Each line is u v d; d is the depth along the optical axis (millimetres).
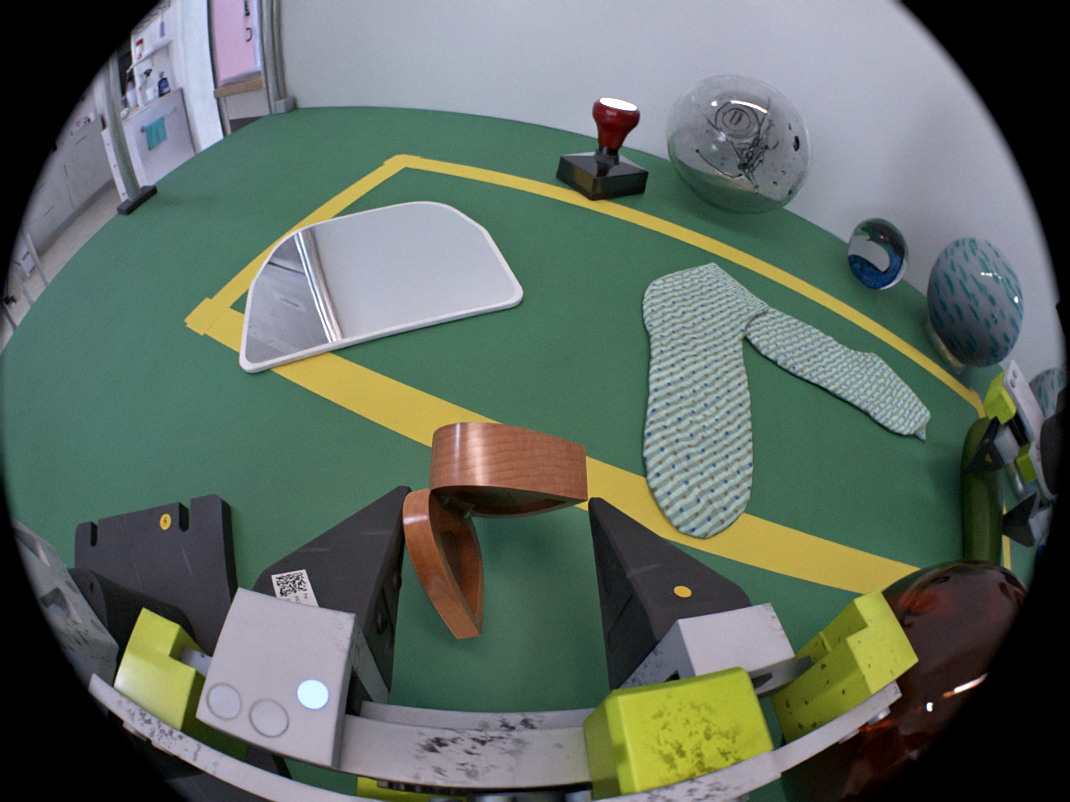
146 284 235
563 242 291
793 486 188
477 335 227
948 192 261
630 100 398
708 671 53
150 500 141
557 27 349
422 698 119
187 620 106
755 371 235
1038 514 90
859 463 200
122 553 113
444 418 193
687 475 182
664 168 419
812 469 195
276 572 68
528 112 454
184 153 1527
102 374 178
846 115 286
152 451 157
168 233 282
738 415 205
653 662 67
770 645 57
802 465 196
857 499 185
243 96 661
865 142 295
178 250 264
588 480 182
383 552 84
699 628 61
